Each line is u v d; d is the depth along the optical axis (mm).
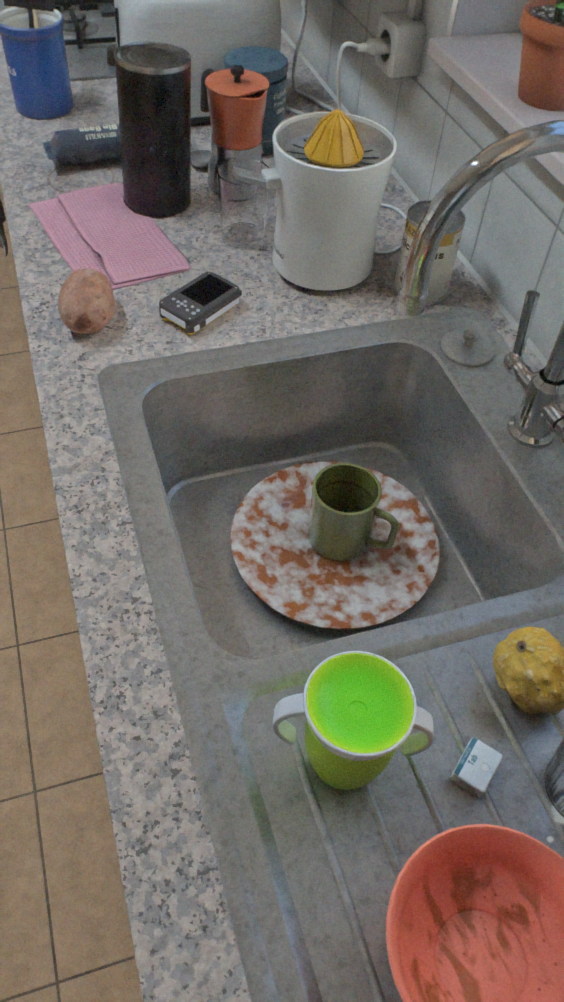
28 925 1361
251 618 922
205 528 1004
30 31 1228
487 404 926
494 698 687
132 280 1048
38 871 1418
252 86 1104
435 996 529
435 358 981
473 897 572
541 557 834
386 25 1110
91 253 1087
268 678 684
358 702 580
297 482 1042
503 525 894
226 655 697
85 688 1650
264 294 1047
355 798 628
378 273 1092
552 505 829
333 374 1005
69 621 1751
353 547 952
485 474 913
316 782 634
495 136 989
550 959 544
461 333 998
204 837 599
